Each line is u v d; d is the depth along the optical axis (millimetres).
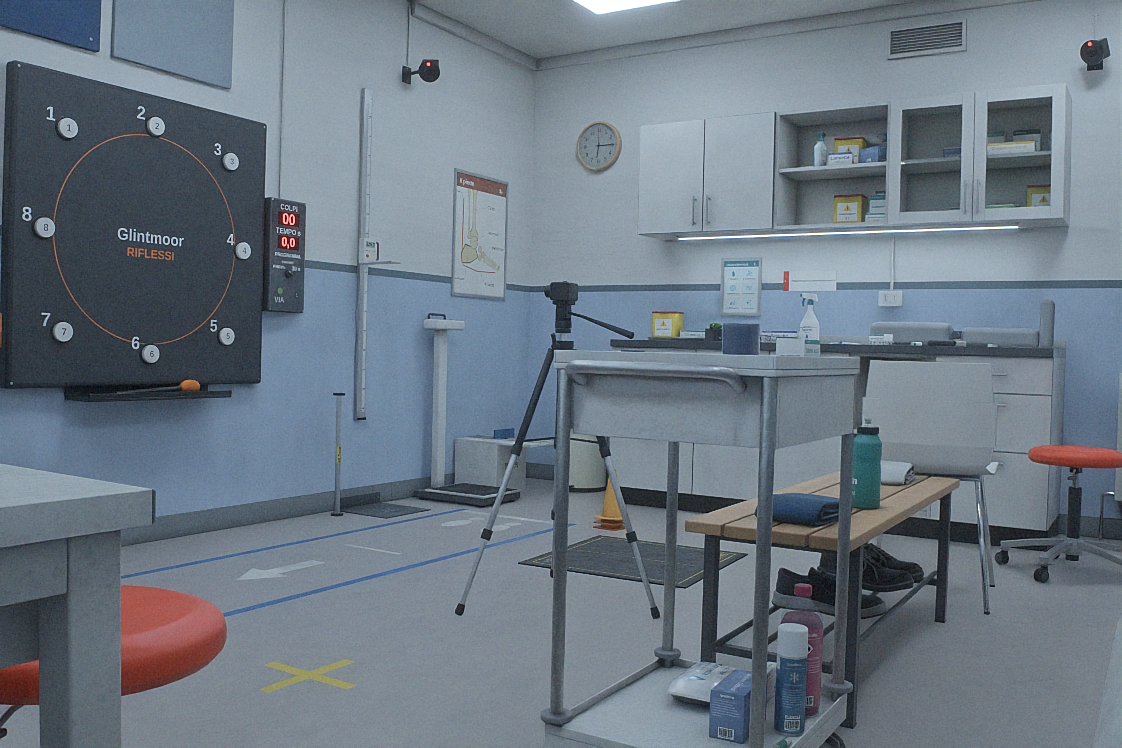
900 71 5141
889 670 2628
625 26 5622
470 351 5870
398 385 5336
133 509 669
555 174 6280
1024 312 4831
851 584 2209
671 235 5595
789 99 5463
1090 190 4668
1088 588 3607
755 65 5567
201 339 4166
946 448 3313
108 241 3778
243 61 4371
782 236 5491
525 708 2296
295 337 4697
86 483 698
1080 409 4699
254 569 3612
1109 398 4631
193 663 1162
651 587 3512
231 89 4322
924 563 4011
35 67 3498
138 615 1211
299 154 4676
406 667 2566
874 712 2312
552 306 6296
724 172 5308
